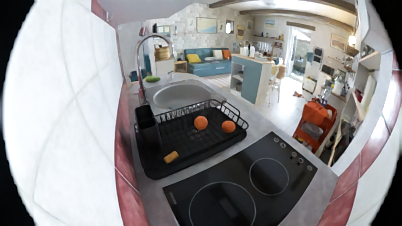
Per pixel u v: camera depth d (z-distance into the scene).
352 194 0.090
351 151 0.254
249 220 0.230
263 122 0.580
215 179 0.346
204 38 4.032
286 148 0.428
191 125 0.560
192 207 0.272
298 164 0.355
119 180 0.195
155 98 0.834
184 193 0.307
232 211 0.259
